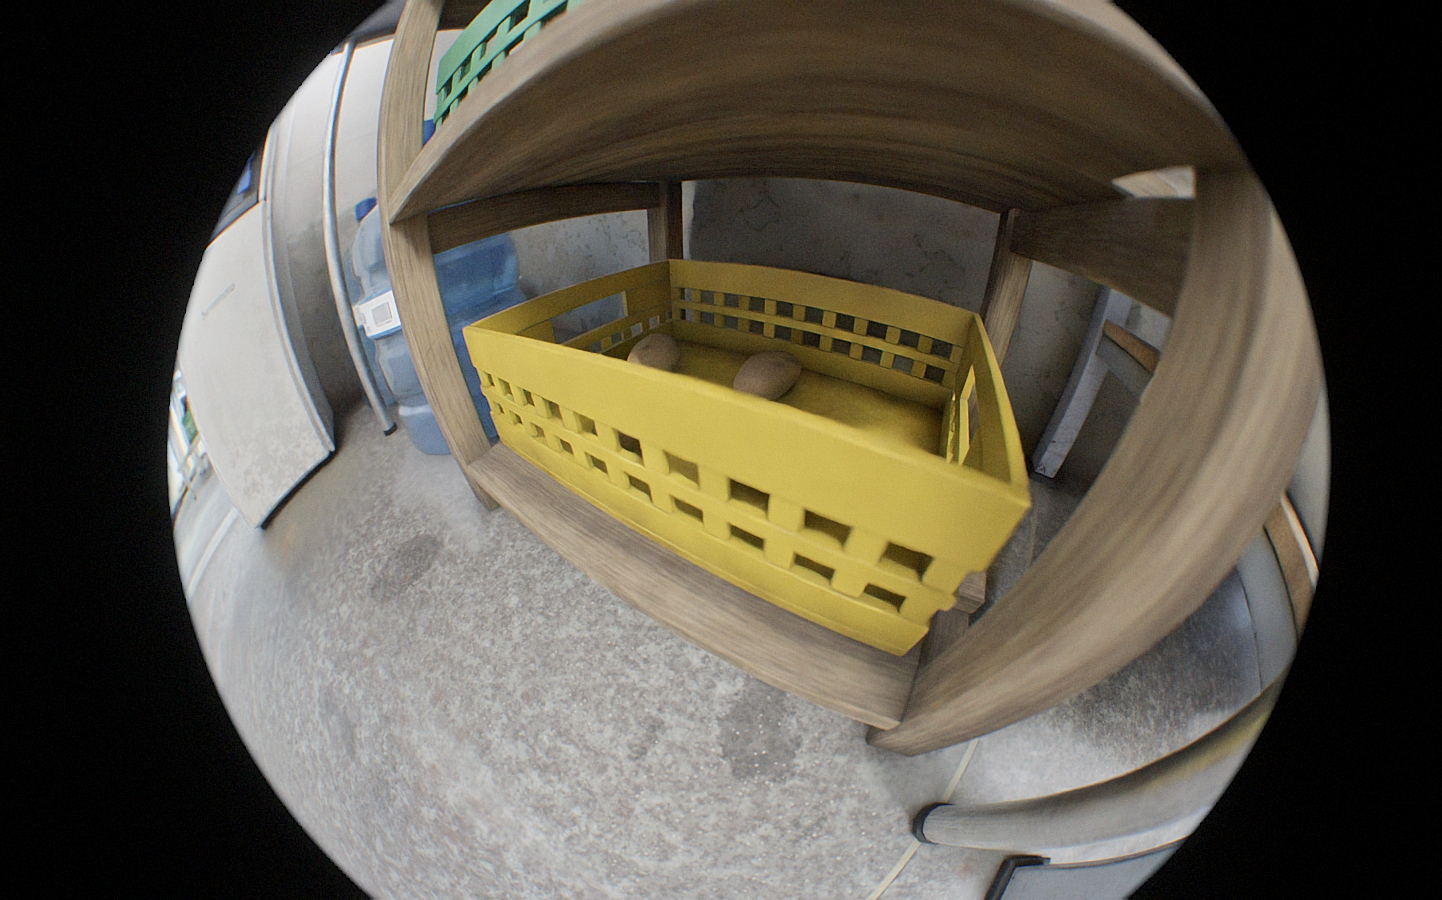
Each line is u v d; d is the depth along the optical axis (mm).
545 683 203
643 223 539
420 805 83
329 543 241
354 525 276
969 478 100
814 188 392
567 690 202
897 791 150
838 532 234
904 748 158
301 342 296
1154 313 224
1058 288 303
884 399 382
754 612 198
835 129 119
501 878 65
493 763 141
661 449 173
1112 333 230
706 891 96
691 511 246
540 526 238
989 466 131
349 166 235
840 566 152
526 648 222
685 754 177
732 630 188
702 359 447
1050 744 146
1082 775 109
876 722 150
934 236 358
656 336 384
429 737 136
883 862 108
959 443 220
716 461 154
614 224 564
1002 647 91
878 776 162
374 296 228
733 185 436
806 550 157
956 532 111
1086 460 388
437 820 81
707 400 136
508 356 207
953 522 110
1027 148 68
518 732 167
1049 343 348
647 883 96
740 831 135
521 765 147
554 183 243
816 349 410
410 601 225
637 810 141
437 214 172
